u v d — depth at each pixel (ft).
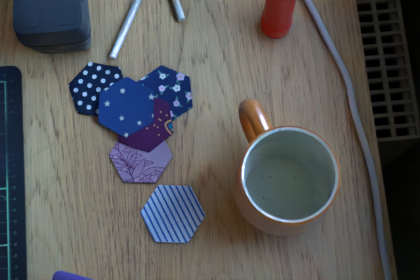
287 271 1.850
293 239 1.870
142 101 1.946
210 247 1.868
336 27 2.019
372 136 1.938
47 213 1.895
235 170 1.740
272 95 1.970
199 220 1.878
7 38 2.022
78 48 1.964
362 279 1.843
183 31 2.021
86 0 1.888
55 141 1.944
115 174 1.919
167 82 1.975
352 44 2.005
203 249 1.867
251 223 1.725
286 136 1.721
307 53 2.000
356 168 1.916
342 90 1.972
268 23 1.934
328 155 1.634
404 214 3.079
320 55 1.998
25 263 1.854
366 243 1.866
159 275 1.851
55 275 1.309
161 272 1.853
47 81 1.988
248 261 1.857
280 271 1.850
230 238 1.873
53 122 1.958
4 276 1.846
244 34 2.017
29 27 1.798
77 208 1.897
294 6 1.849
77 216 1.892
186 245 1.870
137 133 1.931
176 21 2.029
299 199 1.874
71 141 1.944
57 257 1.866
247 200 1.584
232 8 2.037
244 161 1.604
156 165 1.916
